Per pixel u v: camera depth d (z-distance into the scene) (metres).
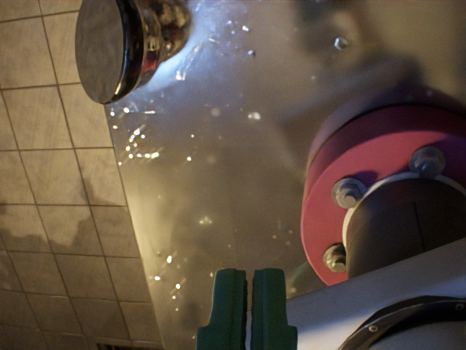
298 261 0.466
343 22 0.357
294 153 0.414
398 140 0.341
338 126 0.396
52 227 1.643
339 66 0.373
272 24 0.367
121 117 0.425
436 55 0.356
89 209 1.576
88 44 0.357
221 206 0.451
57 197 1.577
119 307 1.771
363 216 0.344
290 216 0.443
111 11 0.324
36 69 1.372
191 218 0.463
